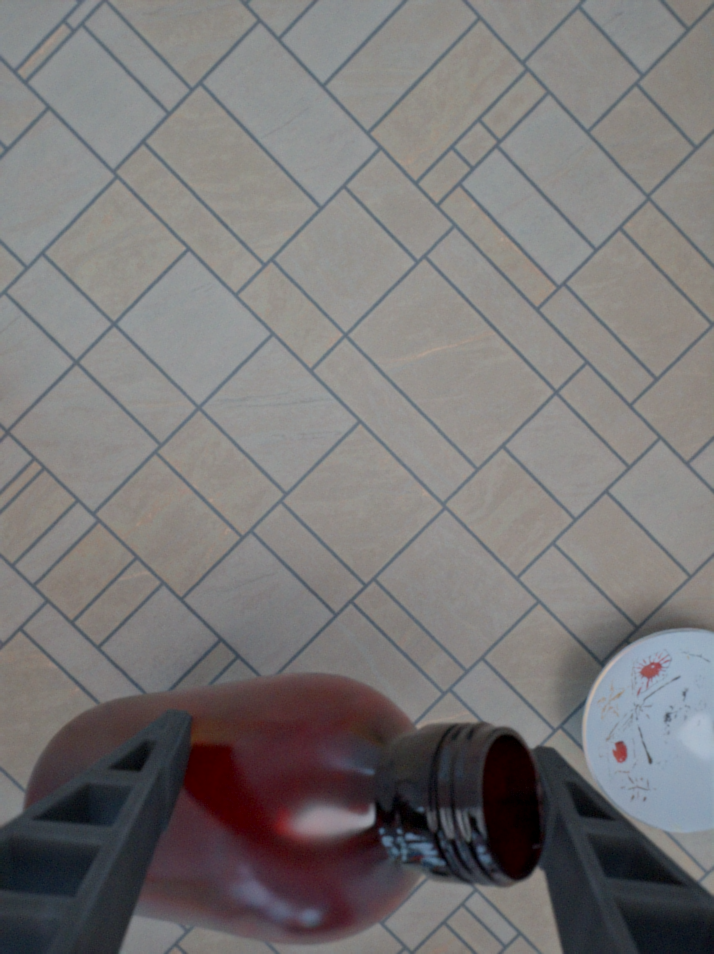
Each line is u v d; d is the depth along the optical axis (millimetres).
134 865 116
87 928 96
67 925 93
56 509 272
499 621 277
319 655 276
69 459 271
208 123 265
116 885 107
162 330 269
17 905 96
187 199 267
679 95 268
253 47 264
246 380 270
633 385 273
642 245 270
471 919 283
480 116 267
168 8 263
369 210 268
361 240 268
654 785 260
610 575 277
